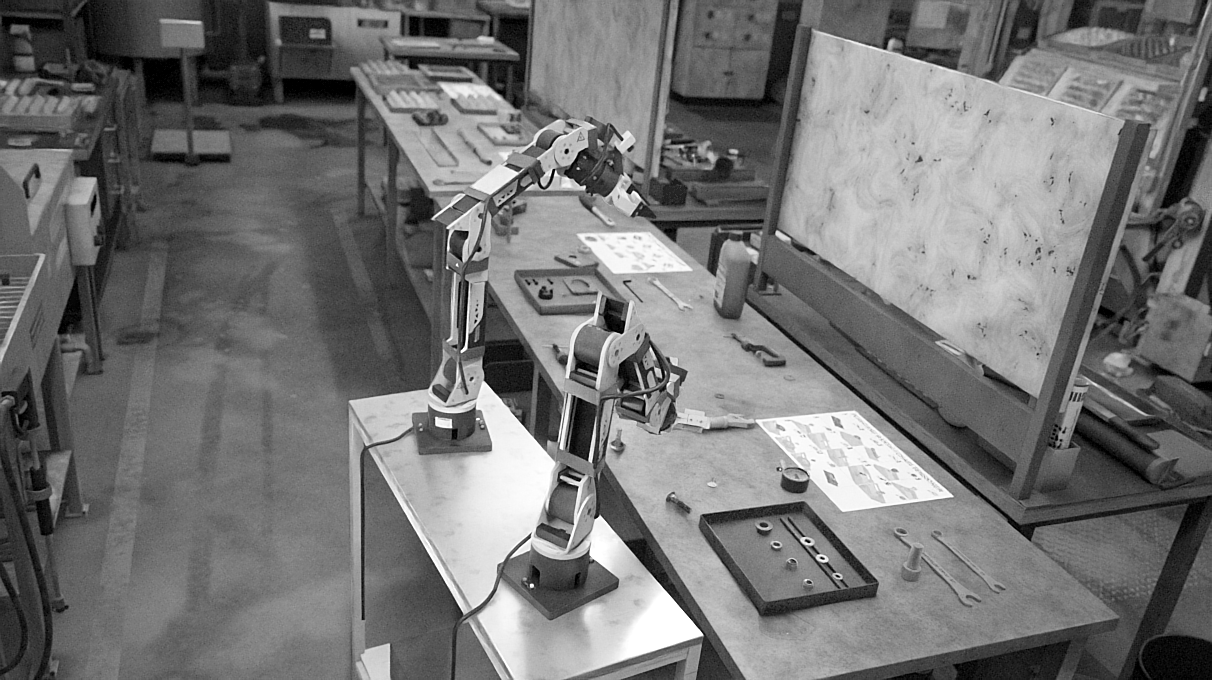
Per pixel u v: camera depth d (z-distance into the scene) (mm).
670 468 1959
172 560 2876
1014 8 5963
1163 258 4930
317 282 4905
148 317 4350
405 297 4839
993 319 2047
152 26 7621
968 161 2089
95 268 4274
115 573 2800
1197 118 4671
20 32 4966
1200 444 2284
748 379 2367
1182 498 2116
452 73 5691
